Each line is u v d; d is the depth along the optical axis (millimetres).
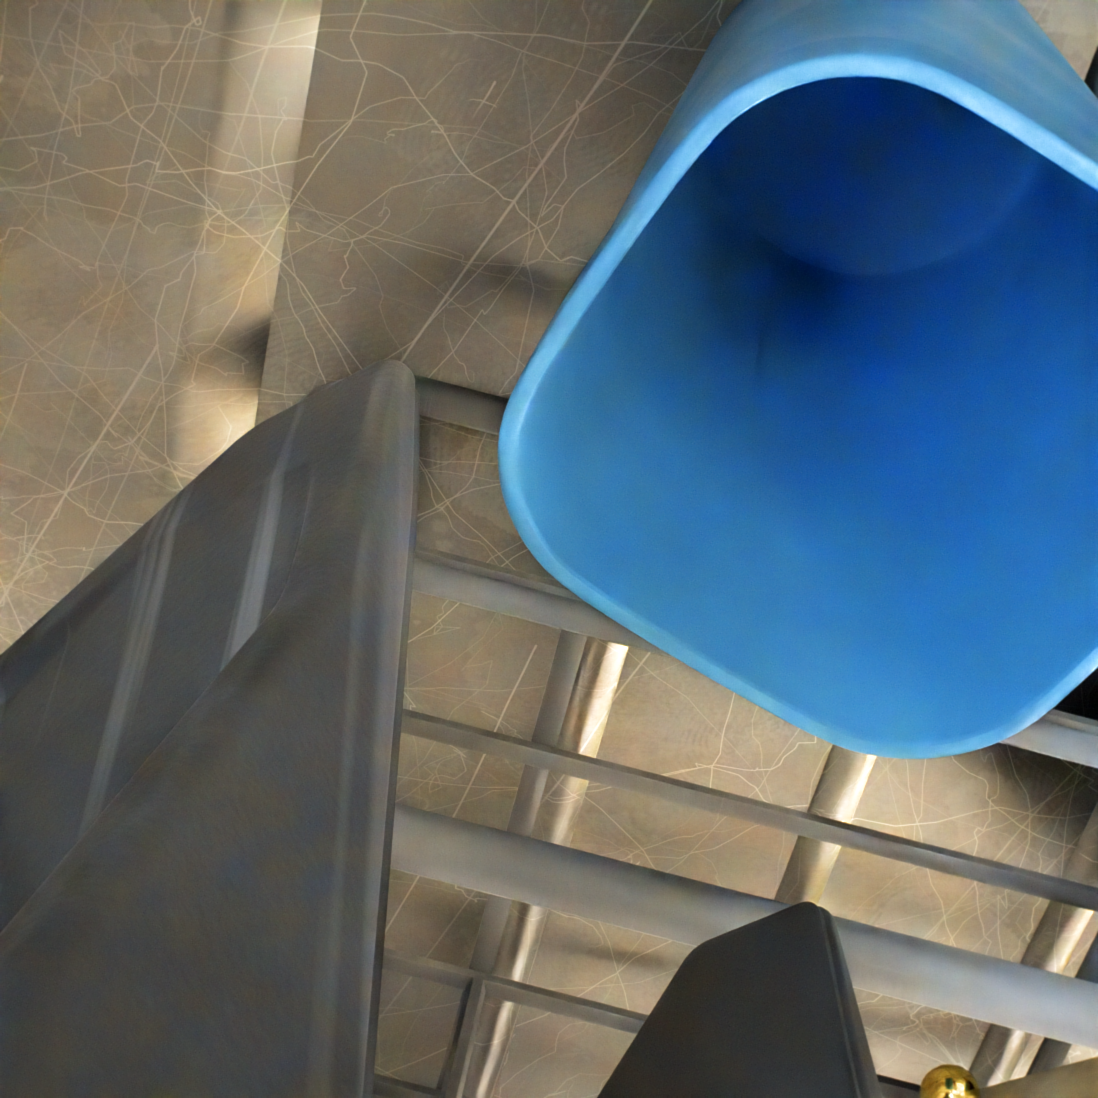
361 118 278
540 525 192
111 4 268
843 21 187
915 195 269
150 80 273
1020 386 235
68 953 64
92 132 278
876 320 267
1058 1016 182
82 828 96
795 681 202
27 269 290
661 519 210
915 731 200
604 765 301
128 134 277
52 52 272
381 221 286
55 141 279
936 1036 354
